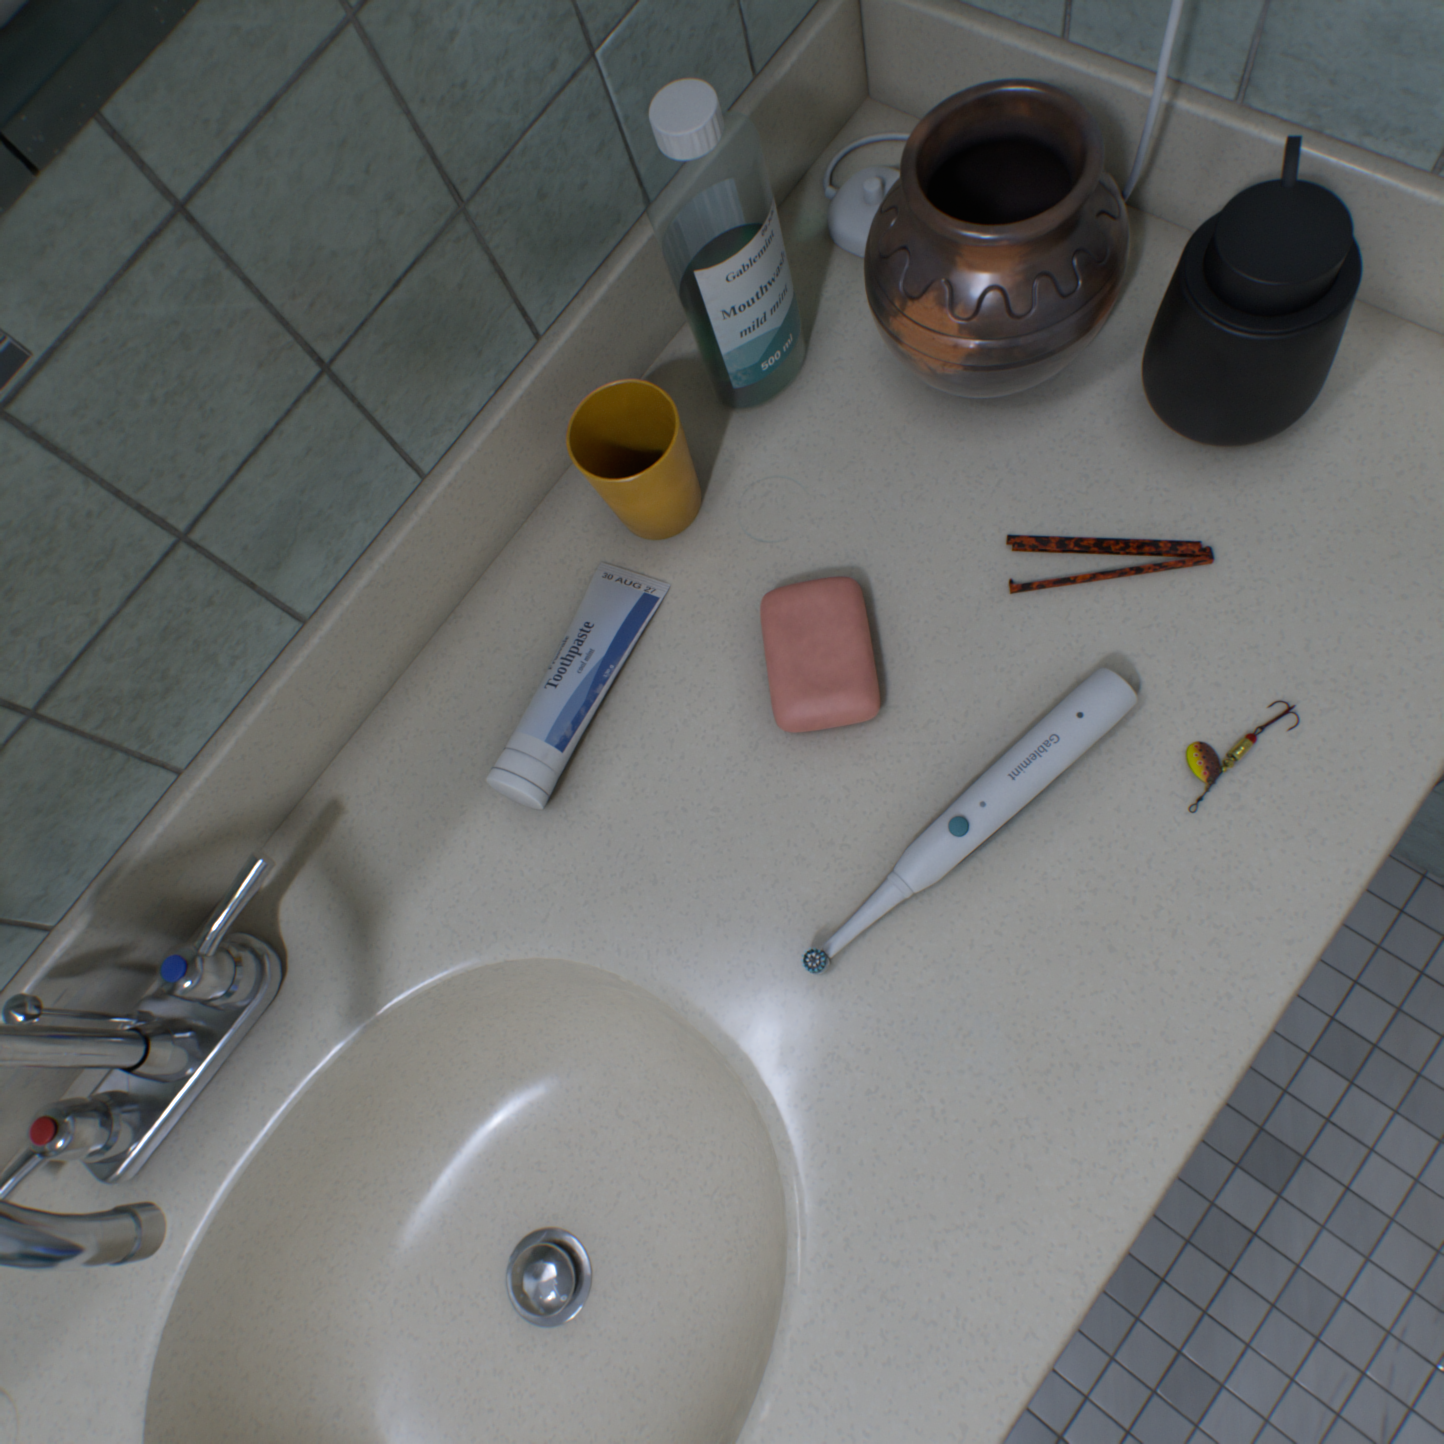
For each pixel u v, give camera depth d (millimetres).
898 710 653
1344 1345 1209
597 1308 730
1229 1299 1243
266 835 709
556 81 575
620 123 631
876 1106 590
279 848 711
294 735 677
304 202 498
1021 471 682
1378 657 606
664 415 675
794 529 702
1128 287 705
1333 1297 1224
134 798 616
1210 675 621
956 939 607
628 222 680
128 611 544
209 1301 667
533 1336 733
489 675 717
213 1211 652
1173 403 633
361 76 487
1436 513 622
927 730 646
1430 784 584
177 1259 646
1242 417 615
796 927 627
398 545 657
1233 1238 1260
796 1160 591
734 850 648
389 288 562
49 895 605
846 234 741
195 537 551
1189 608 635
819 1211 581
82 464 483
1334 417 651
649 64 621
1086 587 652
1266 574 632
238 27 434
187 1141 665
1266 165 630
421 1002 677
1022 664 646
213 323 495
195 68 430
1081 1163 562
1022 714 637
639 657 698
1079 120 568
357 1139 729
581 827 672
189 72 429
